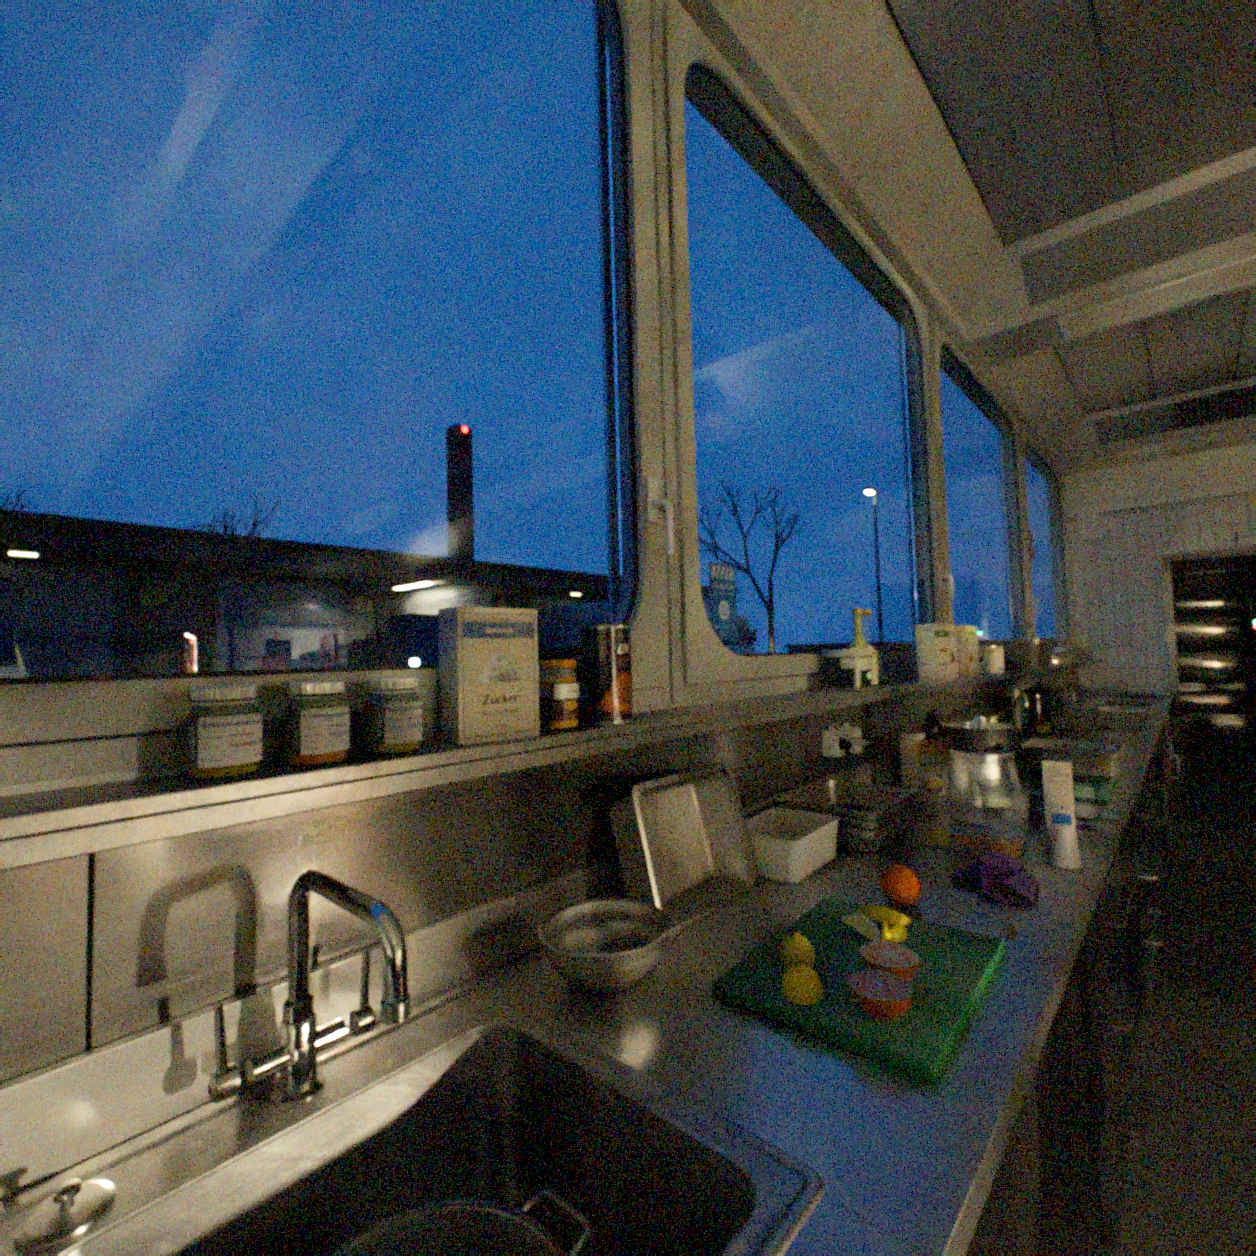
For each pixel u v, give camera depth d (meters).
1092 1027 1.288
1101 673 5.942
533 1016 0.851
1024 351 3.490
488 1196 0.812
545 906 1.077
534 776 1.097
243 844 0.761
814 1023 0.795
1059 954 0.989
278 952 0.783
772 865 1.338
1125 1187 1.593
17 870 0.615
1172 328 3.823
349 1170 0.698
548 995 0.910
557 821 1.130
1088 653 4.353
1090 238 2.839
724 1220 0.608
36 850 0.543
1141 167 2.516
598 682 1.120
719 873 1.352
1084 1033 1.275
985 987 0.891
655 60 1.477
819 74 1.906
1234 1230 1.469
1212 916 3.135
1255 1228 1.473
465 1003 0.891
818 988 0.841
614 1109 0.710
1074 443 5.447
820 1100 0.683
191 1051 0.697
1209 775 6.378
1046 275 3.008
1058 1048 1.199
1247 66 2.086
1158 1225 1.487
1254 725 7.325
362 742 0.887
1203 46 2.011
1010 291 3.116
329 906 0.831
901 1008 0.774
